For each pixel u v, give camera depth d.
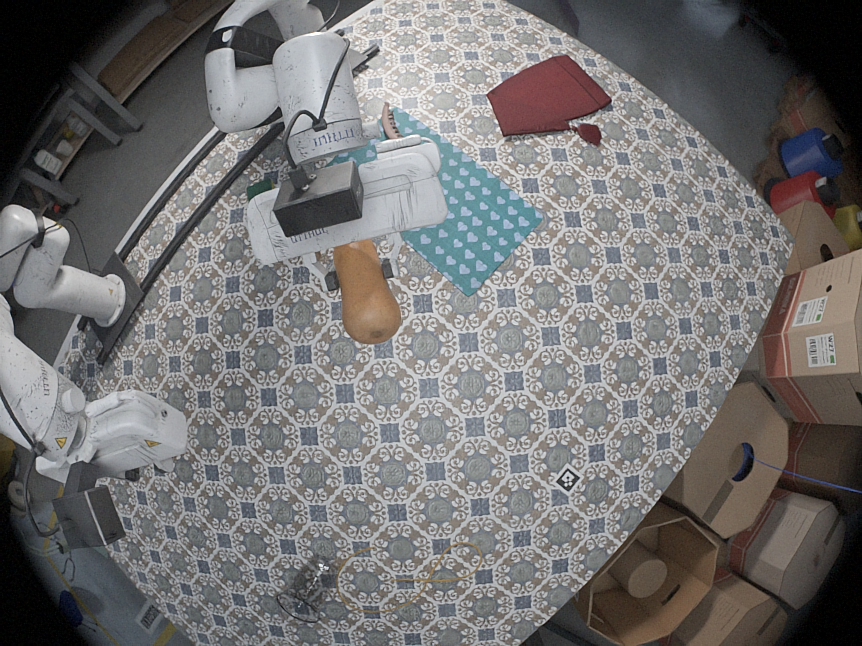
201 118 1.595
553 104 0.812
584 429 0.760
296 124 0.331
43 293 0.504
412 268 0.788
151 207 0.788
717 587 1.086
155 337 0.780
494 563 0.737
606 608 1.122
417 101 0.824
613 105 0.825
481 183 0.802
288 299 0.785
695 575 0.970
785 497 1.135
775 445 0.911
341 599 0.729
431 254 0.789
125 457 0.282
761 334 0.920
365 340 0.408
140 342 0.779
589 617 0.876
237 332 0.780
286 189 0.311
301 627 0.721
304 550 0.740
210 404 0.767
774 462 0.906
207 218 0.803
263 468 0.755
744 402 0.925
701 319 0.777
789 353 0.795
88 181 1.582
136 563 0.729
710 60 1.636
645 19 1.658
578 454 0.755
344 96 0.330
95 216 1.559
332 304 0.783
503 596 0.729
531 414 0.763
